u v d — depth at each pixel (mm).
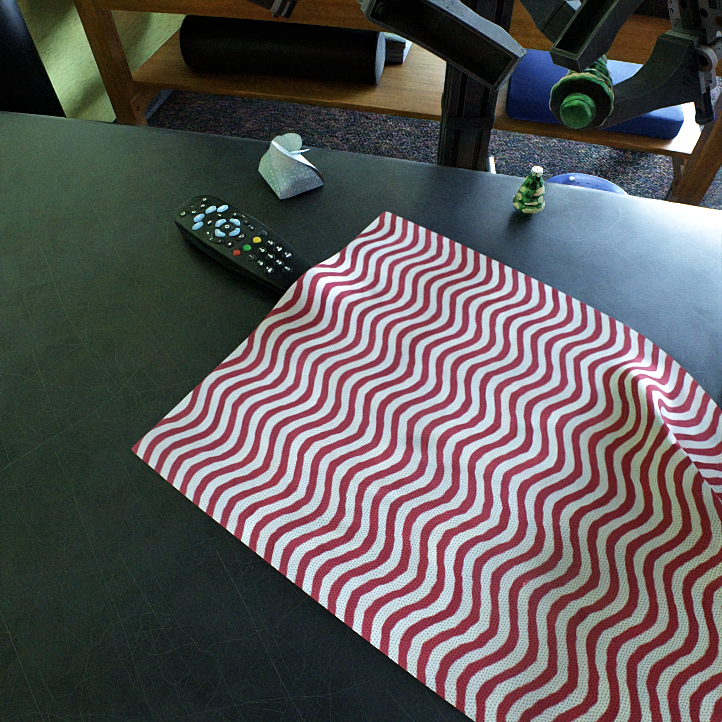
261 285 590
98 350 541
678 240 629
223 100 2236
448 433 485
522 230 638
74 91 1761
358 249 618
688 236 633
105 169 714
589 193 681
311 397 507
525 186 624
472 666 378
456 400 504
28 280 598
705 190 1429
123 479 462
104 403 506
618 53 1230
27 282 597
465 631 392
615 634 388
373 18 297
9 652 384
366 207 662
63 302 579
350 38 1550
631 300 574
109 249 625
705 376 518
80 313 570
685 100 348
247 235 595
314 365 528
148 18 2040
